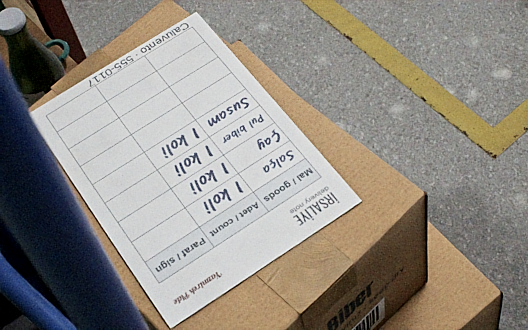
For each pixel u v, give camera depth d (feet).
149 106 2.424
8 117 0.939
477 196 4.346
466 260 2.571
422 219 2.276
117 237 2.243
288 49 4.921
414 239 2.309
